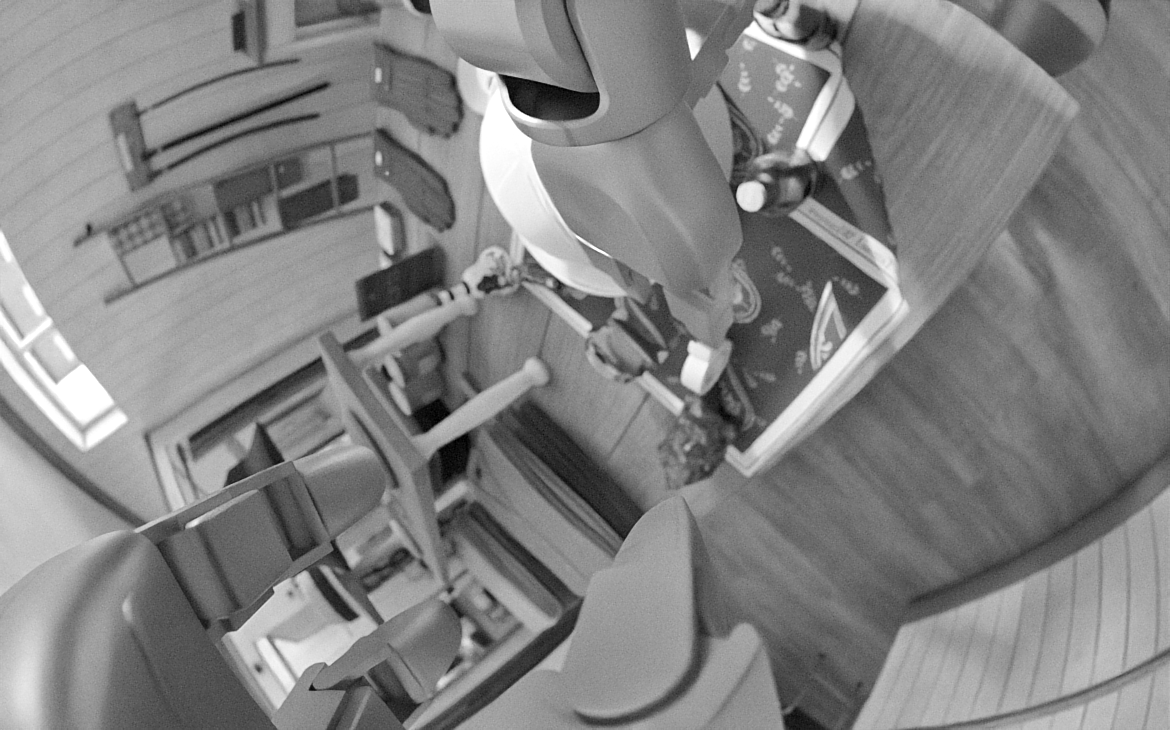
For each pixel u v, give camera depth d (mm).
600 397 590
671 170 128
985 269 704
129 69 824
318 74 1568
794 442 398
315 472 102
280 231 1805
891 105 209
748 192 221
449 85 485
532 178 280
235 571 63
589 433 654
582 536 605
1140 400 424
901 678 916
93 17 522
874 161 237
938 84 178
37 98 498
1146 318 377
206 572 59
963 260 220
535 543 764
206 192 1507
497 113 280
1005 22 182
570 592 853
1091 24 83
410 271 710
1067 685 317
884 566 1246
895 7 168
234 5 1015
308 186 1964
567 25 81
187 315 1792
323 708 73
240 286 1994
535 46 82
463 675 2665
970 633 791
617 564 63
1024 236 598
